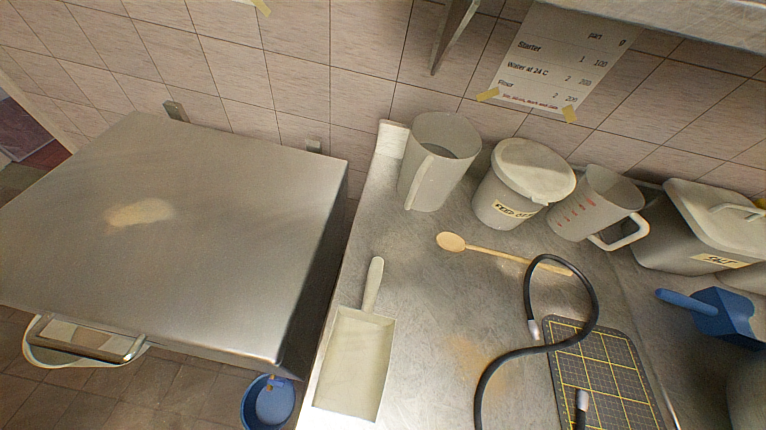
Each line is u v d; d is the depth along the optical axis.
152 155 0.635
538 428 0.394
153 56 0.639
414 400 0.392
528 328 0.481
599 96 0.524
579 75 0.500
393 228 0.568
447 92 0.574
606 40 0.451
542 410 0.408
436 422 0.381
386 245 0.541
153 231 0.524
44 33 0.645
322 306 0.908
